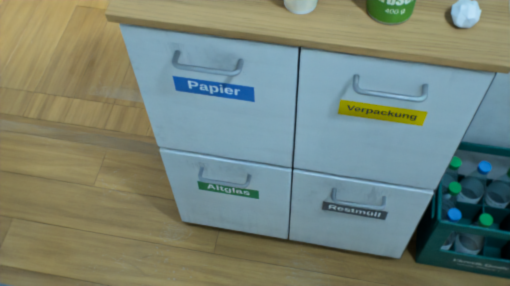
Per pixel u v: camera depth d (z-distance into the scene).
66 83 1.940
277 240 1.625
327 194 1.305
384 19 0.883
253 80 1.002
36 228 1.663
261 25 0.899
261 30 0.893
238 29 0.895
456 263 1.528
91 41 2.037
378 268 1.575
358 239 1.479
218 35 0.912
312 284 1.556
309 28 0.893
